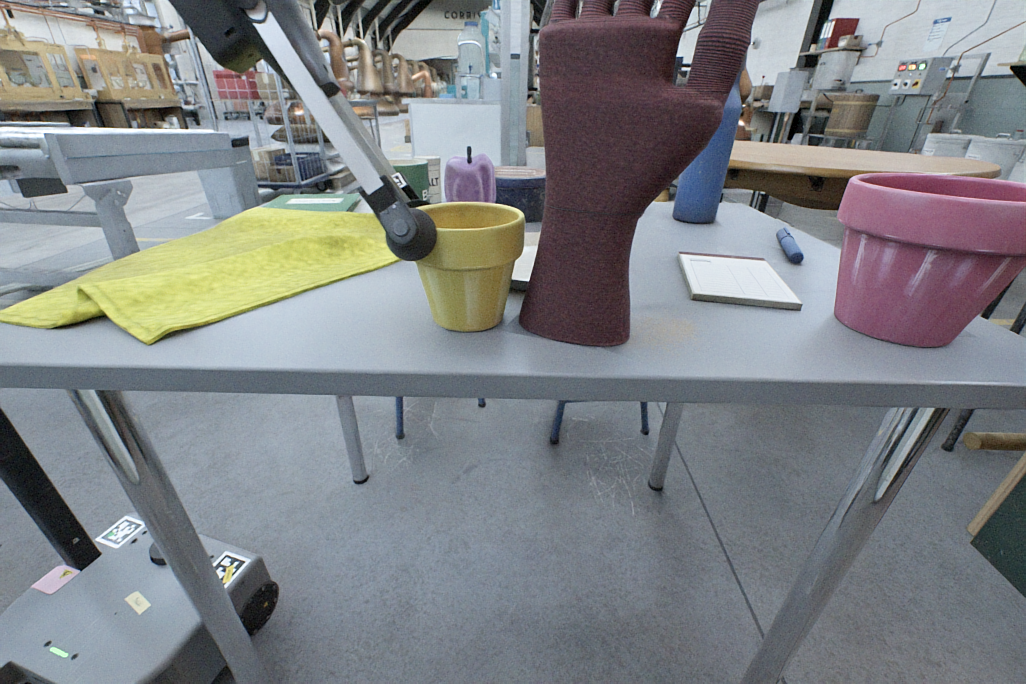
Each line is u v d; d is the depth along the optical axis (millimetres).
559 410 1311
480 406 1500
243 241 612
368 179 303
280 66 299
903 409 426
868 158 1574
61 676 657
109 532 873
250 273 493
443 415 1462
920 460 1307
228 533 1059
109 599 758
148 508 493
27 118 6723
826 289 496
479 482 1210
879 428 455
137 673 662
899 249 349
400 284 491
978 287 337
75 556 790
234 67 314
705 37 274
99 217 1743
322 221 683
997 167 1405
